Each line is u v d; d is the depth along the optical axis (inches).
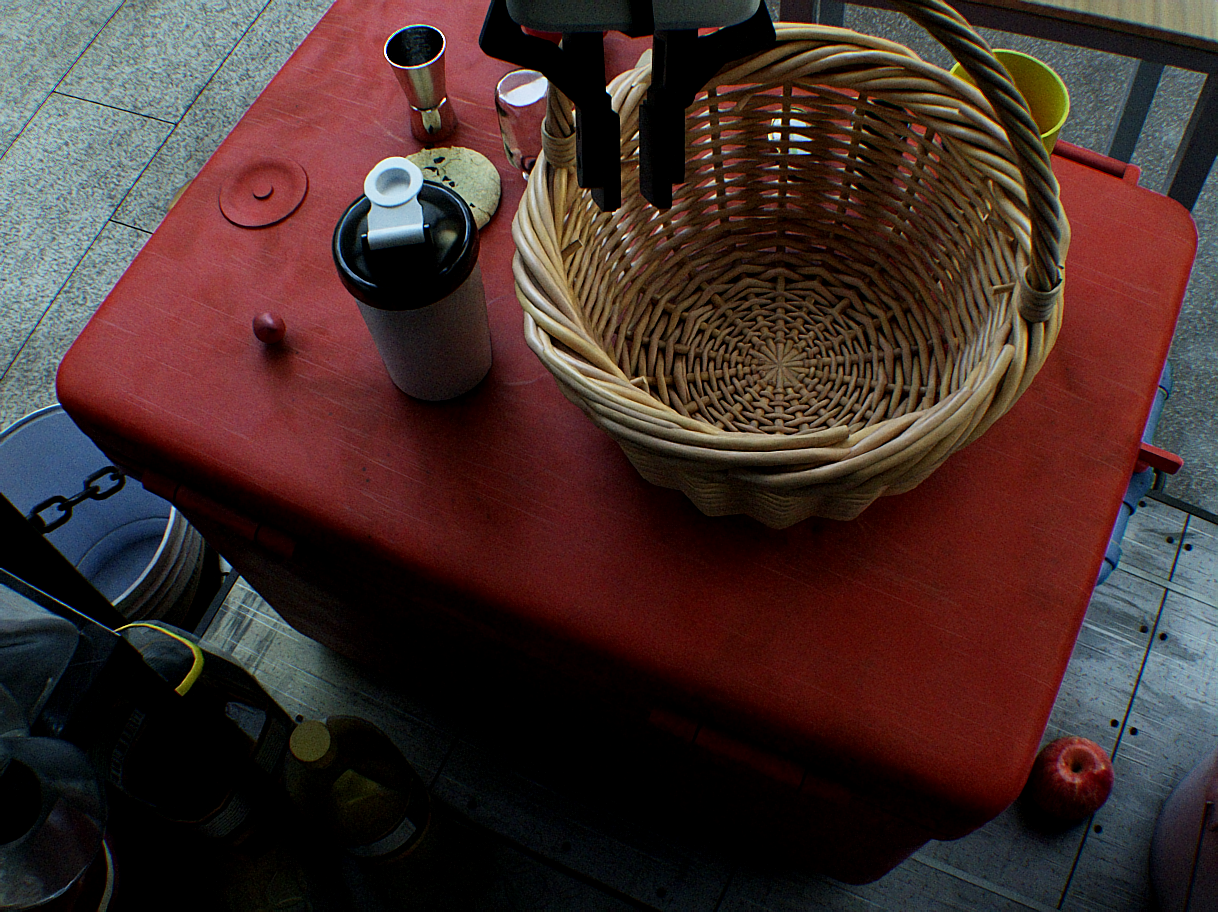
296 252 37.75
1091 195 36.93
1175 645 53.25
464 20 41.61
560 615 32.28
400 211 30.17
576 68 19.96
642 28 19.62
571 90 20.29
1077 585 31.68
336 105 40.29
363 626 45.06
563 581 32.60
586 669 34.14
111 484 68.46
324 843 51.97
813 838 42.15
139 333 36.87
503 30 19.83
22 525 40.36
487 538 33.26
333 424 35.05
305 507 34.16
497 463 34.20
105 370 36.38
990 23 49.06
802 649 31.40
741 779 38.98
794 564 32.40
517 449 34.34
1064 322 35.04
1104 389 34.03
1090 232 36.34
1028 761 29.99
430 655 43.97
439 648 42.22
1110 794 49.04
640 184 21.89
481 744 53.50
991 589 31.74
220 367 36.13
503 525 33.39
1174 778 50.70
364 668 55.30
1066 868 49.47
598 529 33.17
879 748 30.23
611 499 33.52
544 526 33.30
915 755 30.06
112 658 33.53
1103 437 33.39
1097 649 53.47
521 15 19.29
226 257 37.87
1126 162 72.77
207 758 40.74
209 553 64.92
